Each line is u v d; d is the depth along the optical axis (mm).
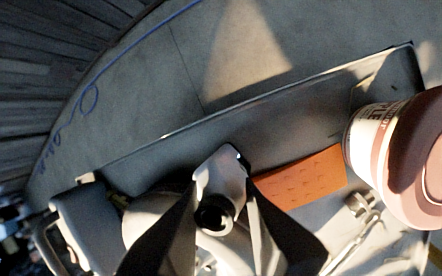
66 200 187
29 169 2555
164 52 997
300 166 174
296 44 770
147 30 1009
